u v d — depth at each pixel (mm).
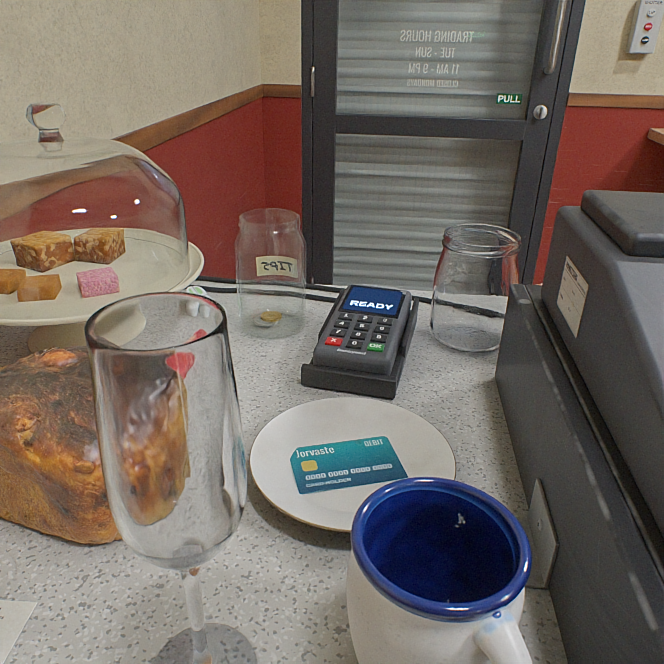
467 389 583
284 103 2217
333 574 382
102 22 1017
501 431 523
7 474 391
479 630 243
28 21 818
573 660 320
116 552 395
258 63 2129
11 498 402
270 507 435
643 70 2033
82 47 959
